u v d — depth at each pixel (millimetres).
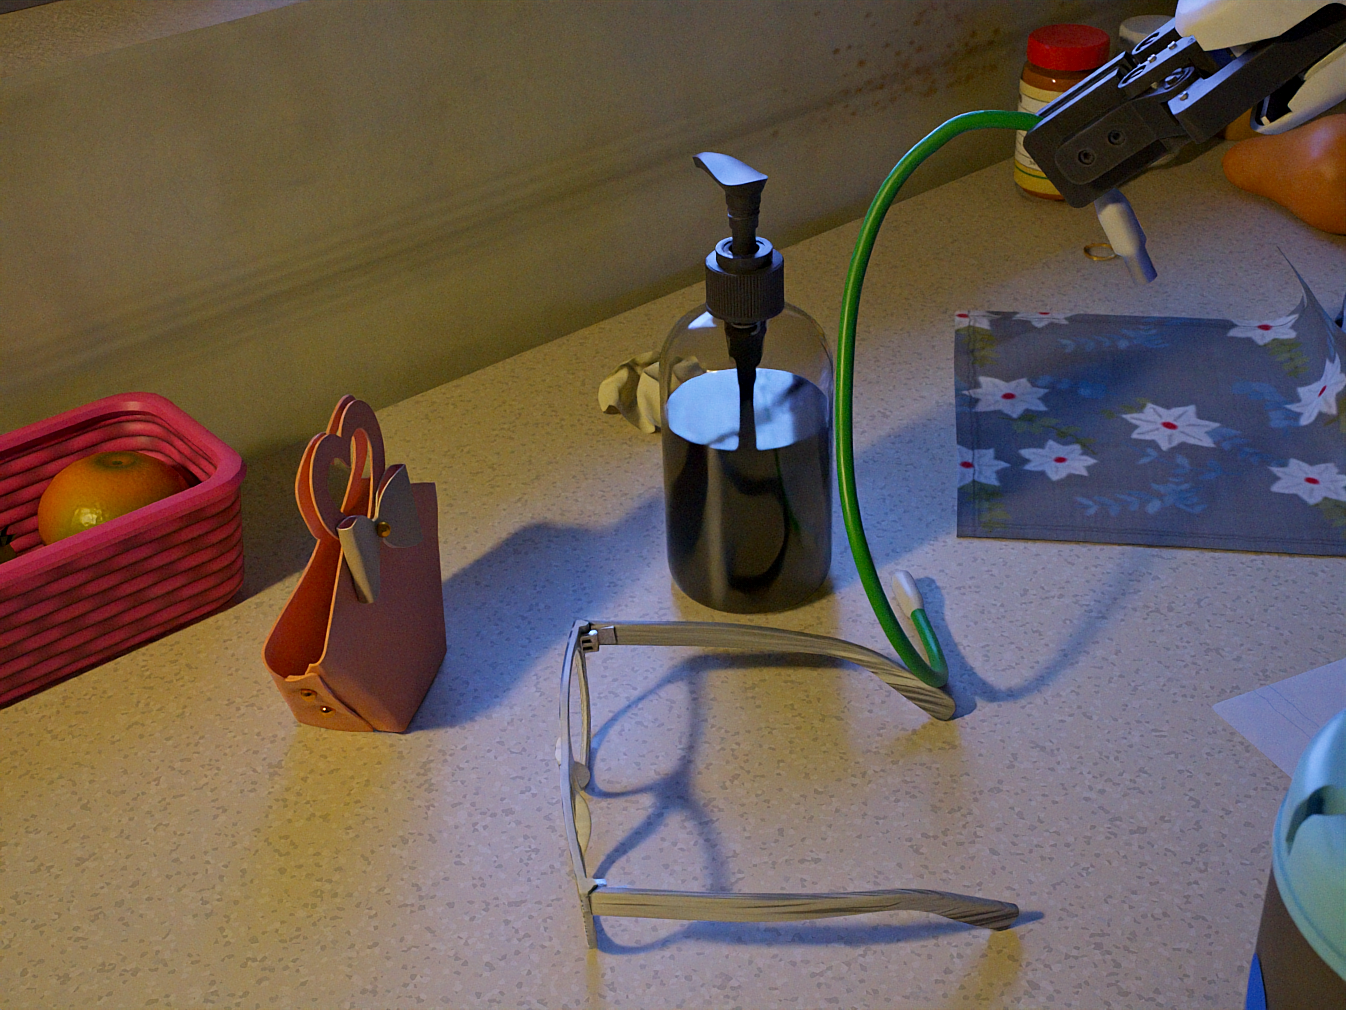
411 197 886
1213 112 530
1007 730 670
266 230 840
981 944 581
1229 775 645
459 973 579
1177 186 1095
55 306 787
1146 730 667
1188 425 851
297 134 831
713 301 683
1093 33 1041
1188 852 613
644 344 945
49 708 704
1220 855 611
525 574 769
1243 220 1049
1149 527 779
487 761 667
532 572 770
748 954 581
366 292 891
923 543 778
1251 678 691
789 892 604
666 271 1019
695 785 651
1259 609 728
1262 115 535
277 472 849
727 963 578
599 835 631
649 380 868
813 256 1030
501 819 640
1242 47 538
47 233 771
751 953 582
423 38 854
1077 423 857
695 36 963
